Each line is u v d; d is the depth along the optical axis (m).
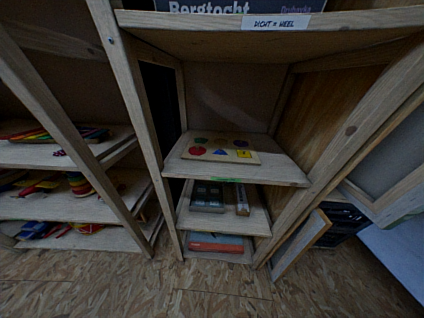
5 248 0.795
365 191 0.330
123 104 0.618
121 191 0.690
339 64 0.289
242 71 0.505
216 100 0.575
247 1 0.207
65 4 0.442
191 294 0.686
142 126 0.267
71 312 0.642
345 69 0.309
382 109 0.217
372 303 0.704
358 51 0.255
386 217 0.282
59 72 0.560
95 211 0.589
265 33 0.177
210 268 0.776
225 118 0.621
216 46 0.253
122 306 0.652
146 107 0.260
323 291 0.722
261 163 0.403
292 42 0.215
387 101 0.210
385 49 0.217
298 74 0.481
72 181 0.614
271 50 0.272
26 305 0.666
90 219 0.557
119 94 0.592
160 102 0.607
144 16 0.173
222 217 0.578
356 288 0.744
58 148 0.442
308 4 0.205
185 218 0.568
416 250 0.730
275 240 0.531
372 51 0.233
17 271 0.769
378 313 0.678
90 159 0.358
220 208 0.568
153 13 0.171
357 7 0.300
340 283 0.755
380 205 0.291
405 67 0.191
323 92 0.363
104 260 0.800
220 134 0.605
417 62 0.183
